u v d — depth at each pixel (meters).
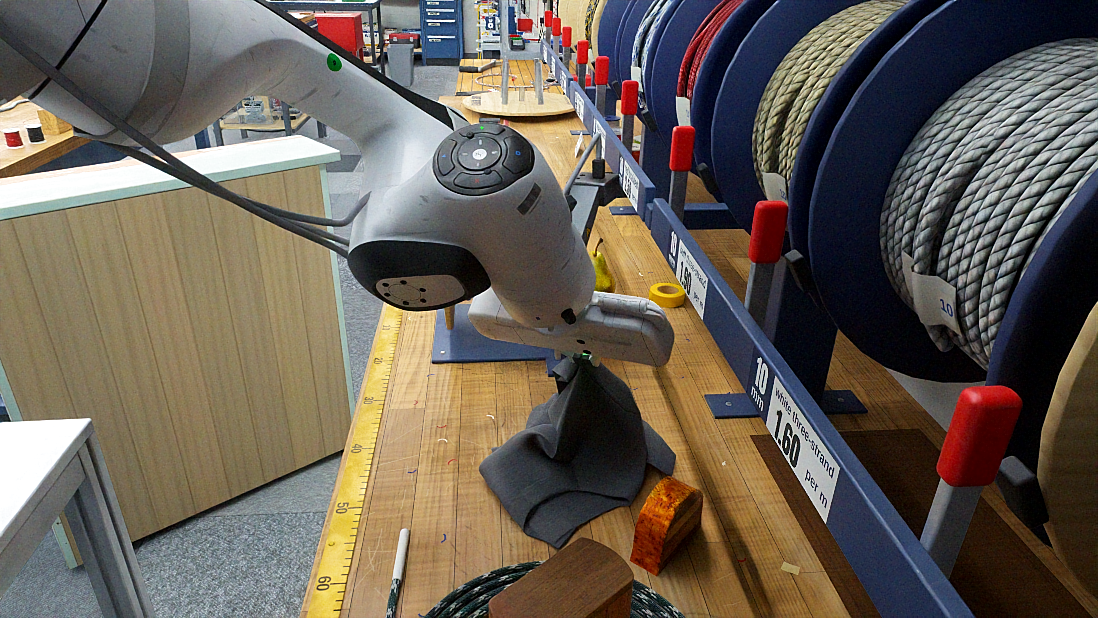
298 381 2.036
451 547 0.698
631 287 1.251
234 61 0.436
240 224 1.768
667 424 0.888
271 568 1.835
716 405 0.919
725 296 0.548
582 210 0.686
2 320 1.498
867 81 0.463
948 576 0.323
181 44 0.404
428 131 0.586
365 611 0.628
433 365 1.003
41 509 0.728
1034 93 0.409
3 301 1.487
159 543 1.903
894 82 0.462
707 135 0.794
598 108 1.212
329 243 0.545
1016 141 0.400
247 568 1.833
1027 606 0.645
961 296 0.425
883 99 0.466
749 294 0.523
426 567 0.674
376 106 0.568
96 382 1.667
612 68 1.423
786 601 0.647
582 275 0.600
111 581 0.887
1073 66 0.407
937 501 0.307
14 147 2.083
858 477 0.360
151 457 1.820
